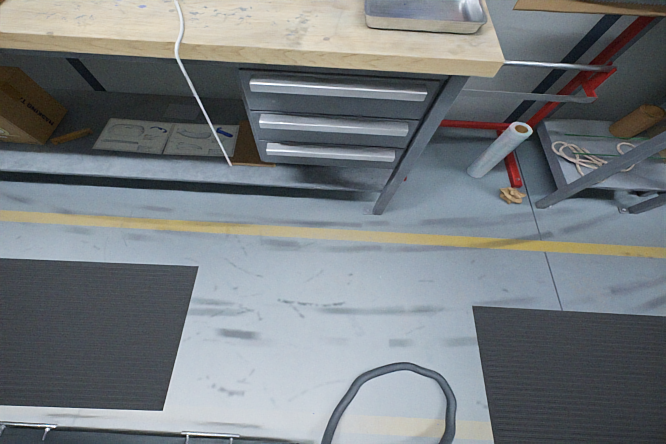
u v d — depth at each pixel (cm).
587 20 107.2
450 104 68.7
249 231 132.3
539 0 74.9
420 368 106.6
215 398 102.9
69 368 105.1
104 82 148.2
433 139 160.6
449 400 102.3
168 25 56.0
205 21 57.0
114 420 99.2
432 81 63.0
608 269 129.3
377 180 123.6
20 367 104.7
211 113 138.1
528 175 151.4
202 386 104.4
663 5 75.3
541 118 134.6
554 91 138.8
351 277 124.1
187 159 125.6
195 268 123.4
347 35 56.3
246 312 116.4
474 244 132.7
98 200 137.2
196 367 107.1
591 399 105.5
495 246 132.6
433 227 136.1
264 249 128.6
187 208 136.7
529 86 136.8
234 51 55.3
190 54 56.4
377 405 103.4
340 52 54.3
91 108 137.2
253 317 115.6
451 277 125.4
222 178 121.7
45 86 153.0
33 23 55.1
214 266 124.5
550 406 104.4
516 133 117.1
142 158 125.1
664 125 156.5
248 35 55.4
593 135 133.0
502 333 115.0
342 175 124.2
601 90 136.8
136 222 132.6
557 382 107.7
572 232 137.1
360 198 142.0
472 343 113.7
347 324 115.5
